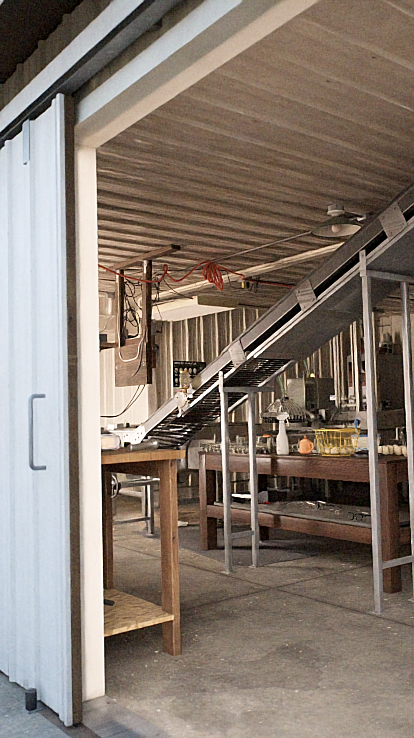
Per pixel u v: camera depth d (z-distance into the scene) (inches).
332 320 165.49
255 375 188.61
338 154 143.84
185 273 262.28
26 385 105.57
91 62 90.77
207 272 235.17
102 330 298.79
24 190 107.40
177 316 301.57
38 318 102.63
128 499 336.35
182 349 323.15
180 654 119.45
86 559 102.64
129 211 179.57
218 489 249.31
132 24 82.18
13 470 109.00
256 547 185.47
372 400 143.18
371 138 135.76
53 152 97.92
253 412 187.85
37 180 103.73
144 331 225.94
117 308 241.46
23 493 106.00
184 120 124.30
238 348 177.07
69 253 96.00
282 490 207.15
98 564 103.79
